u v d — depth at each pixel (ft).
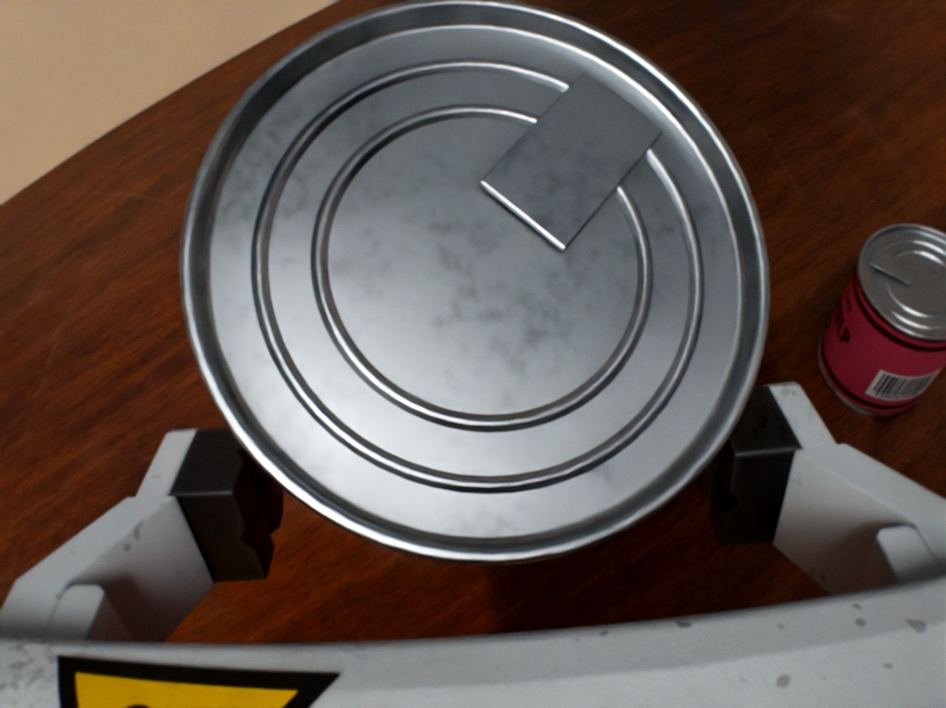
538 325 0.308
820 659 0.188
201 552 0.334
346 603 1.351
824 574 0.312
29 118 1.945
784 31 1.975
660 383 0.311
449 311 0.304
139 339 1.722
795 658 0.189
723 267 0.326
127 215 1.943
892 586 0.211
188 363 1.666
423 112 0.319
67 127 2.046
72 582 0.268
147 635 0.309
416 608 1.331
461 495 0.290
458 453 0.293
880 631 0.192
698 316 0.317
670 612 1.266
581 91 0.326
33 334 1.784
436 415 0.293
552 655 0.202
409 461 0.290
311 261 0.299
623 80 0.338
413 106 0.320
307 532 1.430
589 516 0.295
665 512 1.357
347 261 0.302
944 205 1.610
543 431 0.300
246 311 0.292
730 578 1.280
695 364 0.315
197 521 0.323
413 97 0.321
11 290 1.877
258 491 0.359
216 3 2.063
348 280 0.300
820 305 1.525
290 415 0.287
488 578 1.342
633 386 0.309
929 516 0.258
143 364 1.684
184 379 1.646
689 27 2.022
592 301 0.314
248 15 2.157
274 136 0.308
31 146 2.010
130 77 2.065
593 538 0.281
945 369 1.410
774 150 1.753
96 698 0.192
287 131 0.309
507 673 0.197
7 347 1.777
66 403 1.661
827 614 0.203
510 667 0.199
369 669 0.202
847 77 1.856
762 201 1.679
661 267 0.321
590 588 1.308
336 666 0.204
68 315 1.796
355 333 0.297
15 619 0.249
